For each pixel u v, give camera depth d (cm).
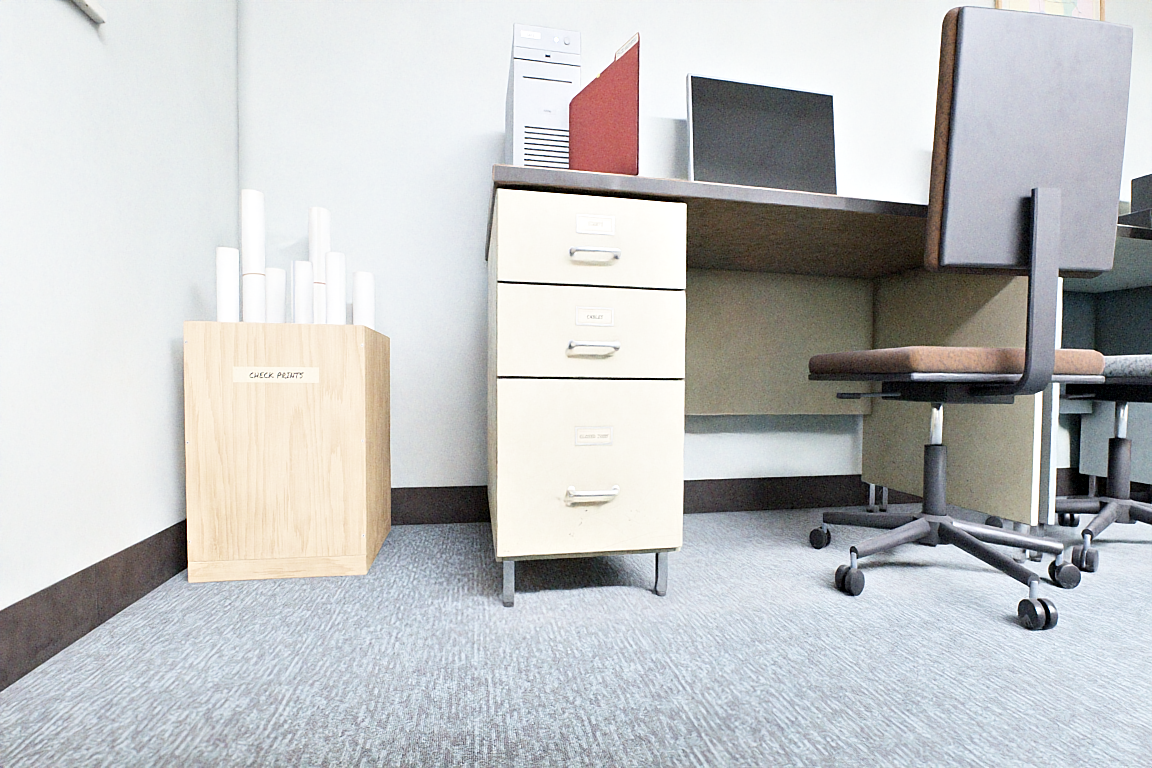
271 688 85.2
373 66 175.7
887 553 156.4
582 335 114.1
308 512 132.6
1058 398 144.7
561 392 113.7
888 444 195.7
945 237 108.4
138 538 118.0
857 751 72.1
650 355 117.2
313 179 173.4
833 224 134.0
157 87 124.6
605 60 190.8
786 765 69.5
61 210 95.2
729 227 138.5
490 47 182.9
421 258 180.8
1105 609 117.2
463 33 181.0
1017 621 111.6
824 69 207.7
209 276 150.4
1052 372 107.8
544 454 113.4
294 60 171.0
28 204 87.7
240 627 105.8
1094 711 80.3
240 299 170.3
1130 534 176.3
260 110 169.6
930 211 111.0
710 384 191.4
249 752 70.5
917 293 182.5
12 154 84.1
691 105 178.4
